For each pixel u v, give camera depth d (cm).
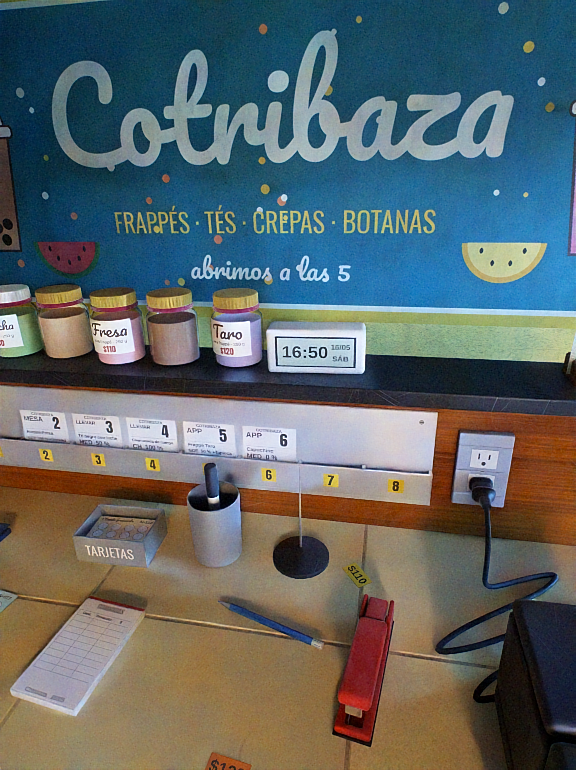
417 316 213.6
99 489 84.4
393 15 174.7
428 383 63.5
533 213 190.3
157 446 77.7
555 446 66.3
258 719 50.2
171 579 67.6
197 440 76.0
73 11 193.1
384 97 184.7
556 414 59.0
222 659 56.4
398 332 218.0
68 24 195.2
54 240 231.5
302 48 183.6
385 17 175.3
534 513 70.7
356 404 69.4
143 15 189.1
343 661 55.8
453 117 183.1
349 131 191.2
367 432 70.3
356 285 213.4
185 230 218.1
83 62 199.5
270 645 57.9
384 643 53.6
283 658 56.4
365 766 46.0
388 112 186.4
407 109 184.8
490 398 59.7
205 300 229.0
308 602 63.5
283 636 59.1
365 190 198.2
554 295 200.1
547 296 200.8
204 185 209.2
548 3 165.6
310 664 55.6
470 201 192.7
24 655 57.4
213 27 186.3
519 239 194.7
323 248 210.0
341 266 211.5
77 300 73.0
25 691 52.4
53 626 61.0
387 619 56.6
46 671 54.4
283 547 71.3
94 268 233.2
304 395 64.2
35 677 53.8
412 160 191.0
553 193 186.5
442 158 188.9
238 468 75.1
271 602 63.7
